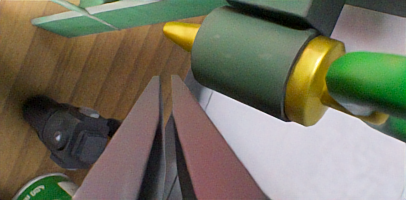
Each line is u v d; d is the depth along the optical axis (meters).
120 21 0.234
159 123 0.071
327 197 0.482
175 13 0.203
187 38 0.116
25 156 0.315
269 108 0.096
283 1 0.093
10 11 0.263
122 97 0.380
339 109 0.092
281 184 0.517
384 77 0.055
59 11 0.292
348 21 0.509
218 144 0.064
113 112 0.377
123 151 0.062
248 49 0.095
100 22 0.243
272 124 0.540
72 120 0.260
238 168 0.059
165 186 0.618
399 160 0.447
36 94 0.302
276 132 0.534
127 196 0.054
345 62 0.062
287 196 0.509
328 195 0.482
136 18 0.223
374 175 0.458
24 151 0.312
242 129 0.563
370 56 0.059
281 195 0.514
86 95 0.343
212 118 0.594
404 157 0.445
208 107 0.602
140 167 0.059
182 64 0.437
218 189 0.055
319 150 0.498
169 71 0.423
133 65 0.376
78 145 0.260
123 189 0.055
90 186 0.056
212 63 0.102
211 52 0.102
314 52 0.088
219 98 0.594
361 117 0.088
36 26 0.282
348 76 0.060
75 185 0.339
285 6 0.093
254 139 0.550
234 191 0.055
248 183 0.056
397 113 0.055
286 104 0.092
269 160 0.532
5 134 0.294
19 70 0.284
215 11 0.106
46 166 0.336
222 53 0.099
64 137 0.255
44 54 0.295
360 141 0.474
